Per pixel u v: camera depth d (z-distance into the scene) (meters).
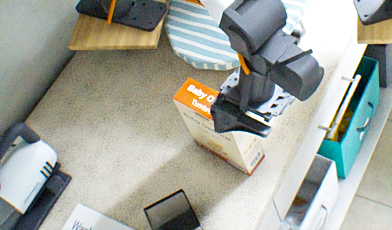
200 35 1.214
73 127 1.273
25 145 1.143
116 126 1.252
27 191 1.110
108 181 1.172
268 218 1.127
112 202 1.140
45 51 1.340
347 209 1.846
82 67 1.376
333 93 1.294
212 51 1.181
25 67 1.297
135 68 1.341
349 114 2.023
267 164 1.125
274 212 1.149
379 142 2.072
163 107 1.259
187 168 1.155
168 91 1.282
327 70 1.231
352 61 1.365
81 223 1.117
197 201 1.106
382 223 1.886
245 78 0.905
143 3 1.272
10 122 1.293
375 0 1.146
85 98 1.317
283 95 0.948
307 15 1.334
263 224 1.111
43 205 1.152
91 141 1.241
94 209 1.138
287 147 1.139
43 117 1.307
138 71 1.334
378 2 1.141
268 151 1.142
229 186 1.113
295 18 1.193
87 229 1.107
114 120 1.263
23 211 1.114
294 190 1.226
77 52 1.409
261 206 1.074
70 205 1.154
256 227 1.062
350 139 1.813
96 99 1.309
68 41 1.400
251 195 1.092
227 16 0.817
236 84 0.961
